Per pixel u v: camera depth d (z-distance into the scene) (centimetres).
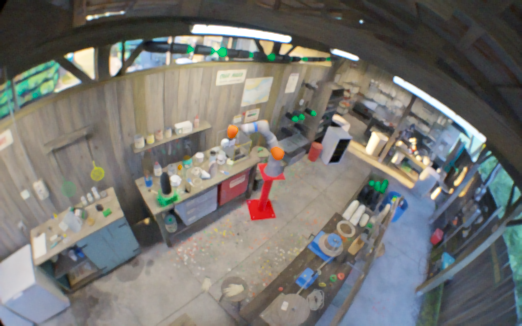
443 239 414.9
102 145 151.1
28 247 66.3
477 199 324.8
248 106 319.3
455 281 261.8
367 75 914.3
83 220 133.3
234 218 320.6
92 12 217.5
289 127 470.7
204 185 244.0
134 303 159.9
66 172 119.0
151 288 186.5
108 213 153.1
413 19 147.3
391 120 919.9
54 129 91.8
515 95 84.5
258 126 249.1
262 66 287.6
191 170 256.0
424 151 836.3
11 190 50.4
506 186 435.2
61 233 106.5
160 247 236.0
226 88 260.3
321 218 375.1
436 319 233.8
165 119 209.0
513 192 164.2
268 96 344.3
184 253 244.6
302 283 186.1
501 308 109.8
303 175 460.7
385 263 324.3
